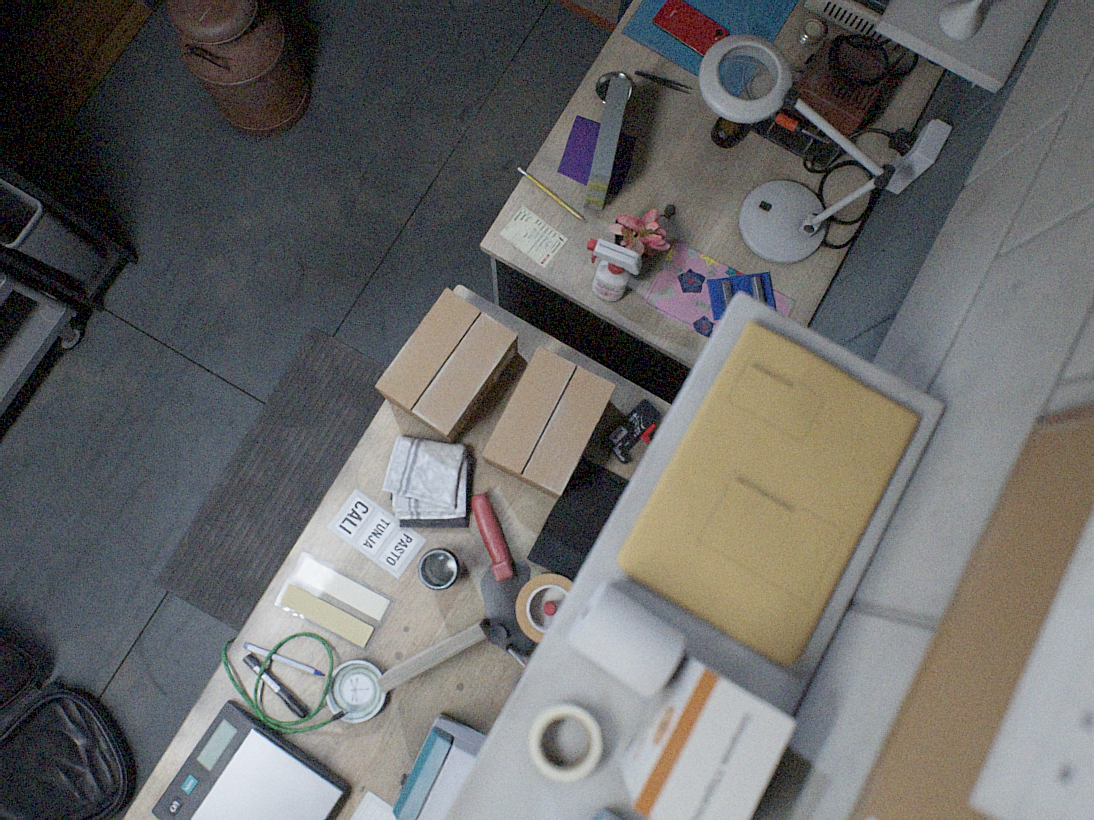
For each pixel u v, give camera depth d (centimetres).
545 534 125.6
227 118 223.0
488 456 116.3
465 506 124.4
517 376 130.6
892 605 59.5
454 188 225.9
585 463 128.2
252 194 224.0
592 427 117.4
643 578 65.2
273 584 124.0
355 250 222.1
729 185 144.7
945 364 74.6
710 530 65.8
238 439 212.4
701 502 66.2
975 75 107.4
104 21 231.7
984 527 51.1
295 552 124.9
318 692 121.5
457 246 223.0
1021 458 51.4
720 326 69.7
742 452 67.0
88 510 208.2
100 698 200.6
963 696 43.7
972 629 46.2
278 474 210.7
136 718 200.0
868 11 144.0
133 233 221.1
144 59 230.0
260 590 205.6
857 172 145.8
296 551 125.0
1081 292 58.2
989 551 48.8
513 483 127.7
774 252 140.9
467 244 223.2
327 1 234.6
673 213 143.1
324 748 120.2
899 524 65.6
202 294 218.8
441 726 113.8
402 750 120.4
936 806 40.9
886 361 91.0
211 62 191.4
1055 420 50.1
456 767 107.1
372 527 125.7
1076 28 91.9
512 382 130.4
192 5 185.3
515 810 62.6
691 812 52.6
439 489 123.9
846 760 53.9
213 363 215.6
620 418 129.9
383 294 220.1
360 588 123.9
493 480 127.6
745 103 111.1
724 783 52.9
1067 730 35.4
